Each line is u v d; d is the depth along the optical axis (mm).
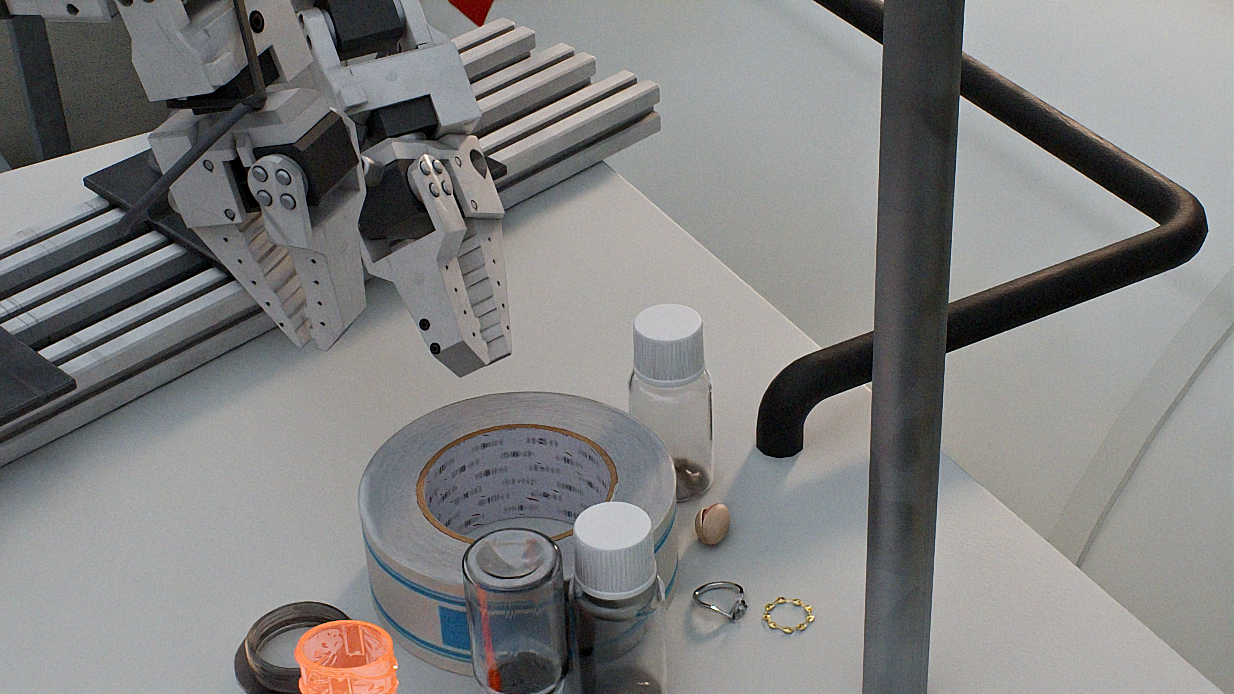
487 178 937
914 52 662
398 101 914
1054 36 1335
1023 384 1242
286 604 889
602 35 1623
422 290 894
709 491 940
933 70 665
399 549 840
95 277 1059
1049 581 881
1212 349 1155
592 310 1064
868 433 970
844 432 972
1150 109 1261
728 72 1506
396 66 918
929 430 745
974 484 936
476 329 900
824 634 860
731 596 882
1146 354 1186
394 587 847
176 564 914
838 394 996
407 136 917
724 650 855
